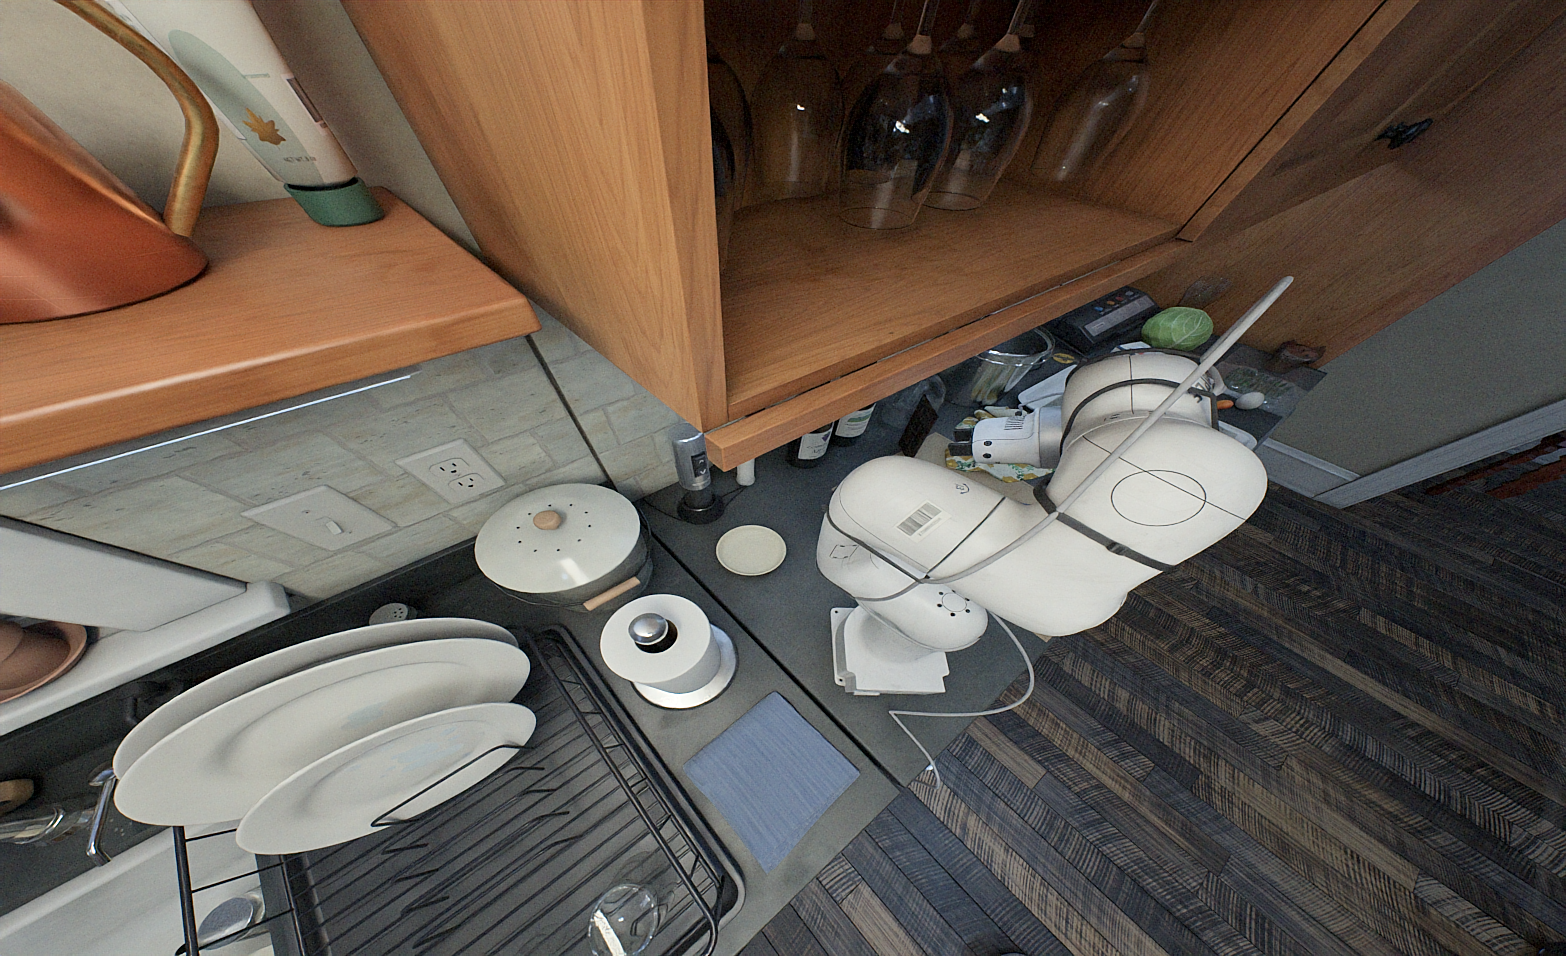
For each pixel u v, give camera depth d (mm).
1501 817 1219
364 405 408
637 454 698
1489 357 1440
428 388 430
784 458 886
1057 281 391
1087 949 1023
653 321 206
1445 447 1608
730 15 336
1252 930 1053
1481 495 2037
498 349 440
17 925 450
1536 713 1405
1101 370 307
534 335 445
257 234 245
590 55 124
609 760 435
